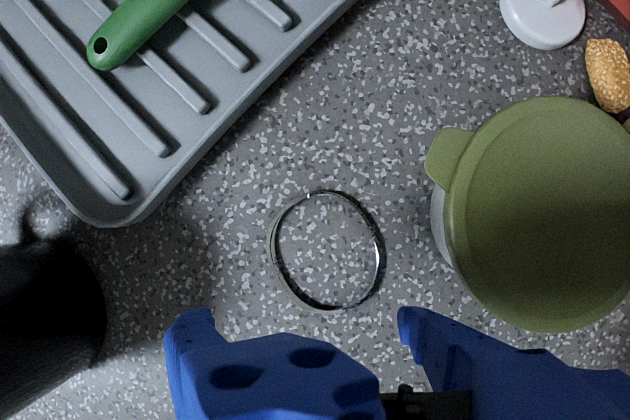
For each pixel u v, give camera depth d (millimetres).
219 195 205
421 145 200
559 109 135
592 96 195
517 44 196
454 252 139
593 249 137
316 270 204
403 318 115
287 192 204
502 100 198
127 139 203
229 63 199
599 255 137
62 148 205
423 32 199
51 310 162
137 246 208
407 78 200
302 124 203
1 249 163
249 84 199
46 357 154
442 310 202
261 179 204
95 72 195
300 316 205
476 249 139
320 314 205
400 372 204
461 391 51
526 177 138
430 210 197
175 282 208
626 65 177
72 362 177
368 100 201
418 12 198
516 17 187
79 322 180
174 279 208
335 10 182
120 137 203
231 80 200
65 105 204
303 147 203
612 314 198
